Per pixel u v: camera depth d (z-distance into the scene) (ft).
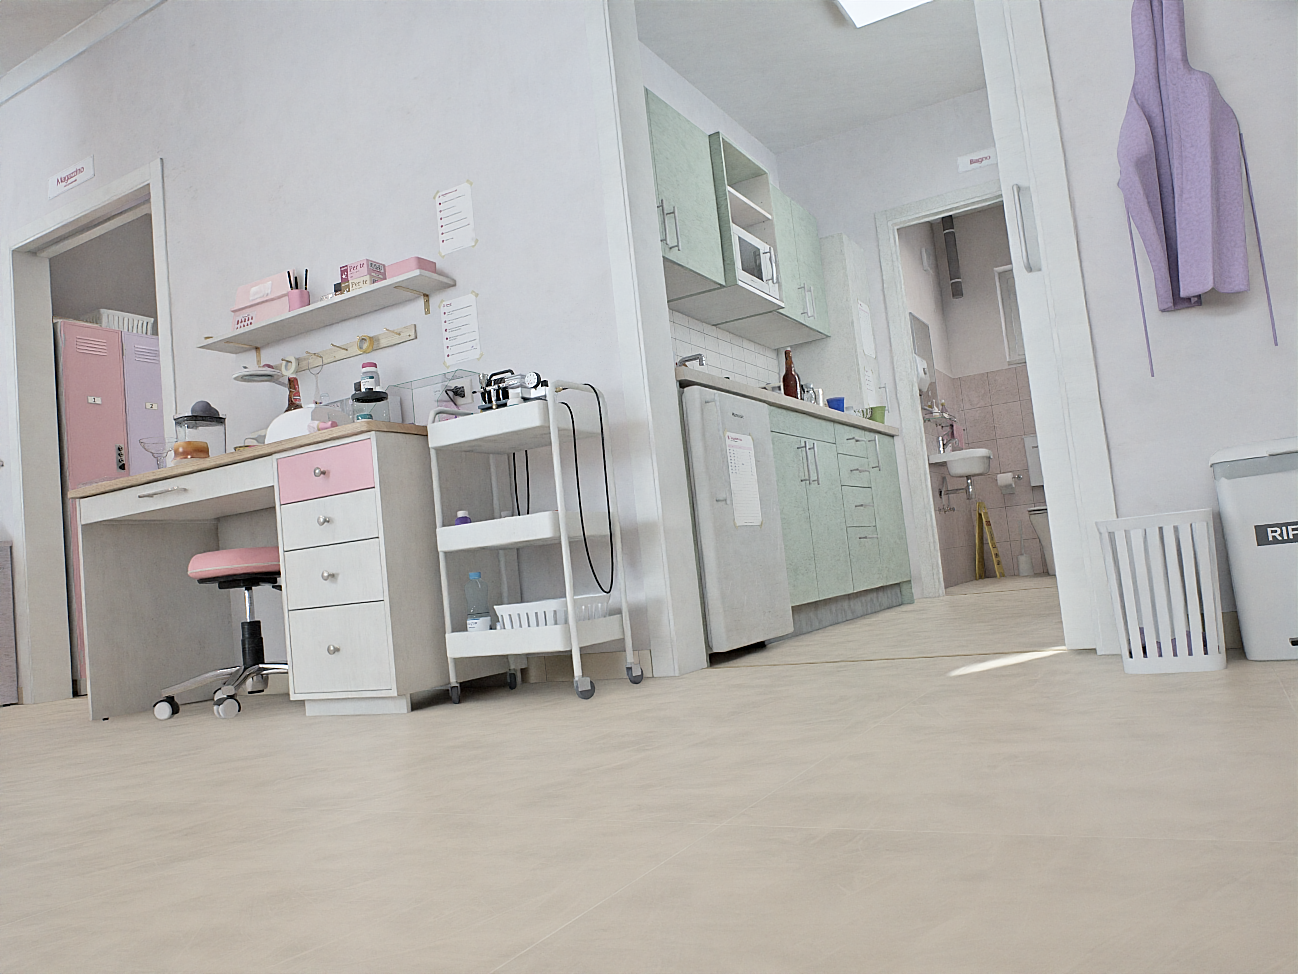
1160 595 5.974
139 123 13.140
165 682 10.990
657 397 9.189
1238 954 2.060
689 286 13.008
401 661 8.160
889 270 17.799
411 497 8.527
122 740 8.306
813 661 8.857
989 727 4.875
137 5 13.085
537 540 8.162
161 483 9.697
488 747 5.934
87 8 13.205
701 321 14.923
